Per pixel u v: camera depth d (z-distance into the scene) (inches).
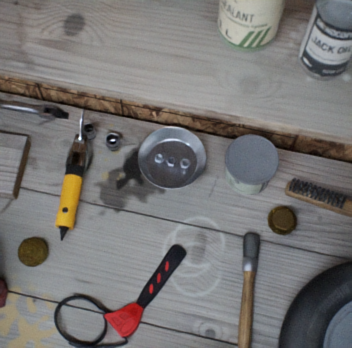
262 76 31.29
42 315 45.75
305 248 47.91
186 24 32.61
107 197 49.60
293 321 42.56
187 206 49.30
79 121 52.44
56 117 52.17
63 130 52.08
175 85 31.07
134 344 44.91
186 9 33.01
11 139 49.98
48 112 51.87
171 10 32.98
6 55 31.80
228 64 31.59
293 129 30.38
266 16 28.84
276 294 46.41
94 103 53.38
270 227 47.58
